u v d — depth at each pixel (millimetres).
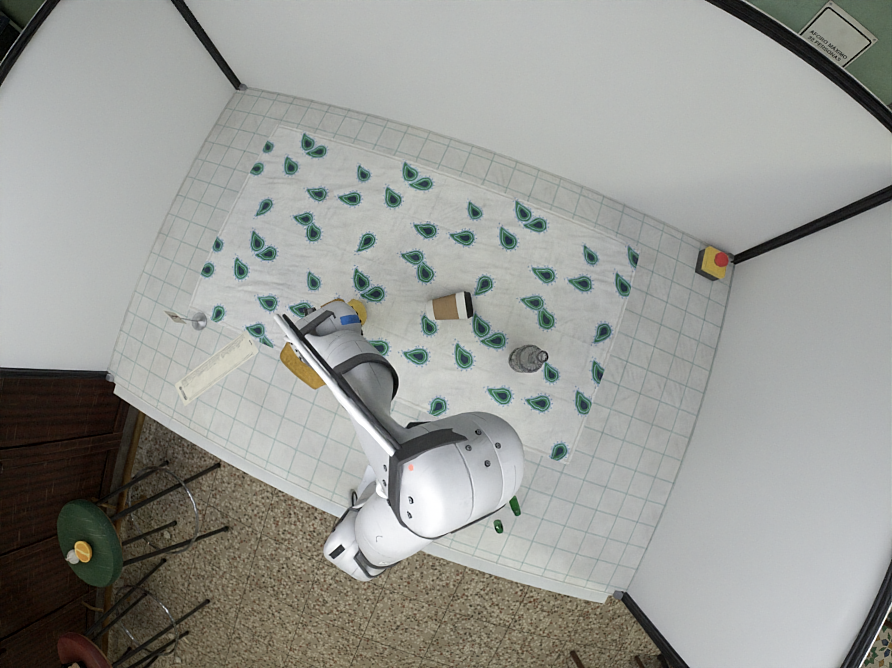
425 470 266
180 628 1593
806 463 524
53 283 678
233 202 990
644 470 909
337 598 1631
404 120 997
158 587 1620
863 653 247
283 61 863
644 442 916
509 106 794
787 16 509
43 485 1110
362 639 1605
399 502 284
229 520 1672
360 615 1621
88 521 941
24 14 1080
